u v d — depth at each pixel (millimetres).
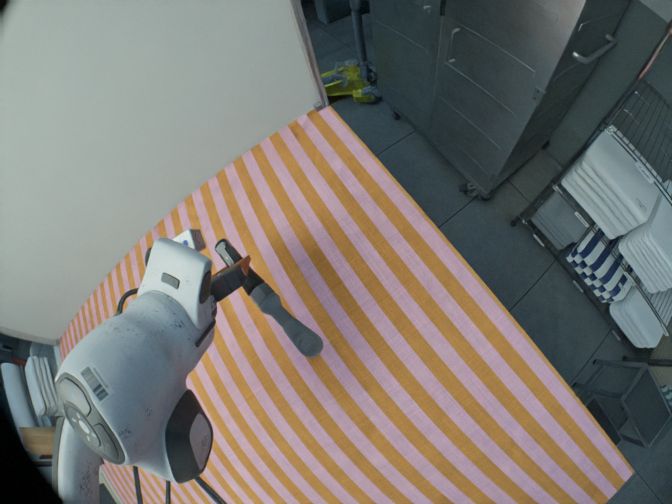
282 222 545
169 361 134
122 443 56
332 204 560
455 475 338
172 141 442
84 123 245
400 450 366
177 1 250
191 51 340
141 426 78
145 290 172
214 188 583
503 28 654
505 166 1138
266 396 402
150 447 81
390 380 423
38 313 252
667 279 700
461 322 463
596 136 711
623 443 868
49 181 219
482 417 388
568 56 603
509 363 427
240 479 311
